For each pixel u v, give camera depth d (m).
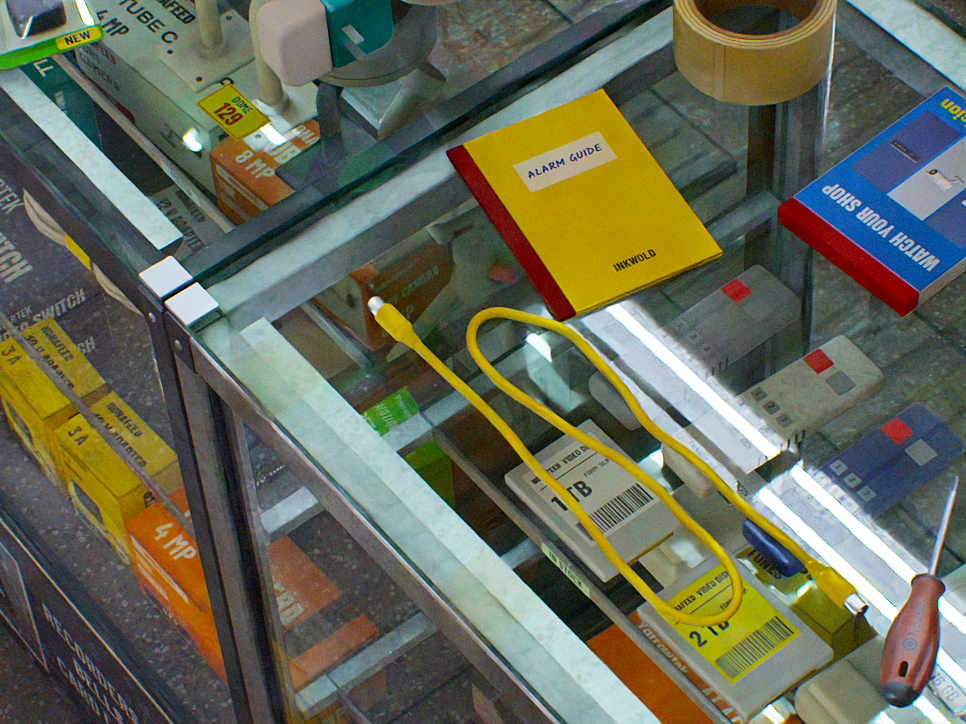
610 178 1.644
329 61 1.707
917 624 1.412
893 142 1.639
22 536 2.276
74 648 2.323
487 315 1.582
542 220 1.626
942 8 3.072
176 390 1.676
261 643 1.844
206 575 1.846
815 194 1.617
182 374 1.648
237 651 1.890
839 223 1.602
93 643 2.250
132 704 2.250
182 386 1.661
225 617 1.863
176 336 1.615
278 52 1.678
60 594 2.256
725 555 1.469
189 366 1.625
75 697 2.430
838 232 1.597
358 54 1.696
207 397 1.646
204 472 1.719
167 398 1.701
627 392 1.541
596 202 1.632
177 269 1.620
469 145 1.666
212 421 1.664
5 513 2.291
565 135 1.667
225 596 1.840
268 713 1.911
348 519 1.531
